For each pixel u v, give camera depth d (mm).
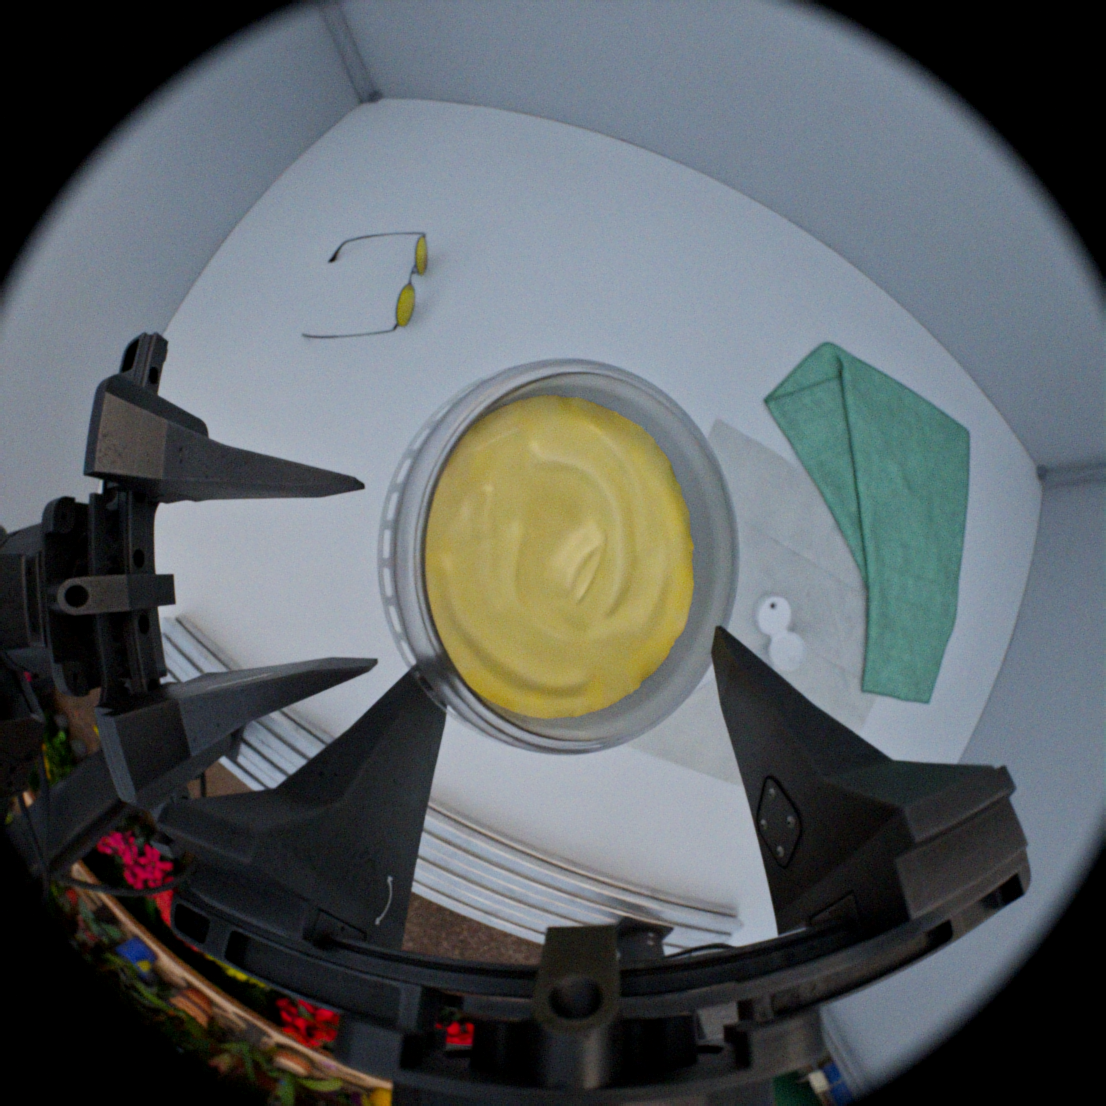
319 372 431
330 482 99
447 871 405
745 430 432
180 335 429
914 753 440
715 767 438
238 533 434
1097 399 219
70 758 1172
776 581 434
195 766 98
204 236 384
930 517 427
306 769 74
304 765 75
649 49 241
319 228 426
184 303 428
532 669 109
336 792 69
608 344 431
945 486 431
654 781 439
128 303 330
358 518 434
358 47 283
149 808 70
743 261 428
